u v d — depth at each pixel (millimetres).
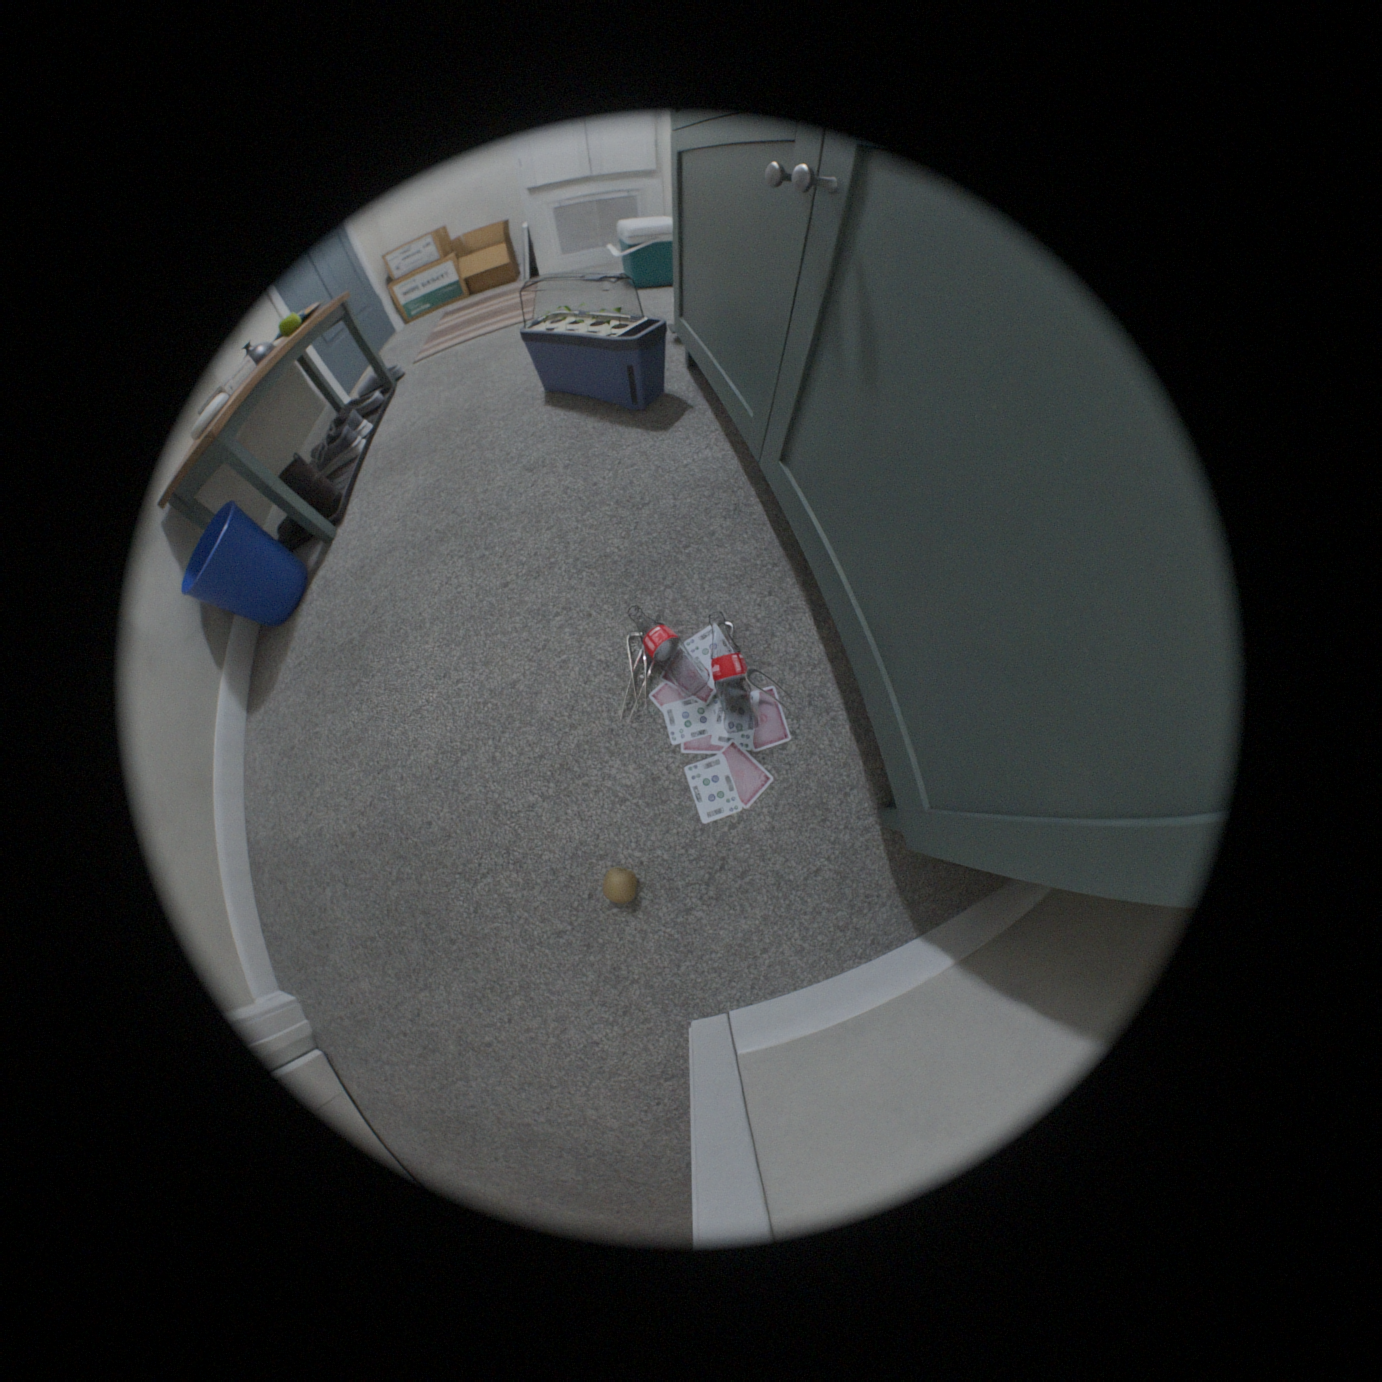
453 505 641
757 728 498
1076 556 126
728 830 462
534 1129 299
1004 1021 185
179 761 293
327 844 440
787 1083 236
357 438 702
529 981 395
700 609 556
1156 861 75
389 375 811
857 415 272
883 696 363
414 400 811
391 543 620
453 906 424
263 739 493
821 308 235
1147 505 72
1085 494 107
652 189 827
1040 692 172
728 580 571
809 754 490
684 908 432
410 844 450
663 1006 388
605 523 610
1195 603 57
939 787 297
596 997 391
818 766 485
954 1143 83
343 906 409
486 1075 333
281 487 448
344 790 470
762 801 473
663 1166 278
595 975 401
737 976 400
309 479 541
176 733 297
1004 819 207
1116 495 88
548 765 489
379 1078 295
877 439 261
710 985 397
